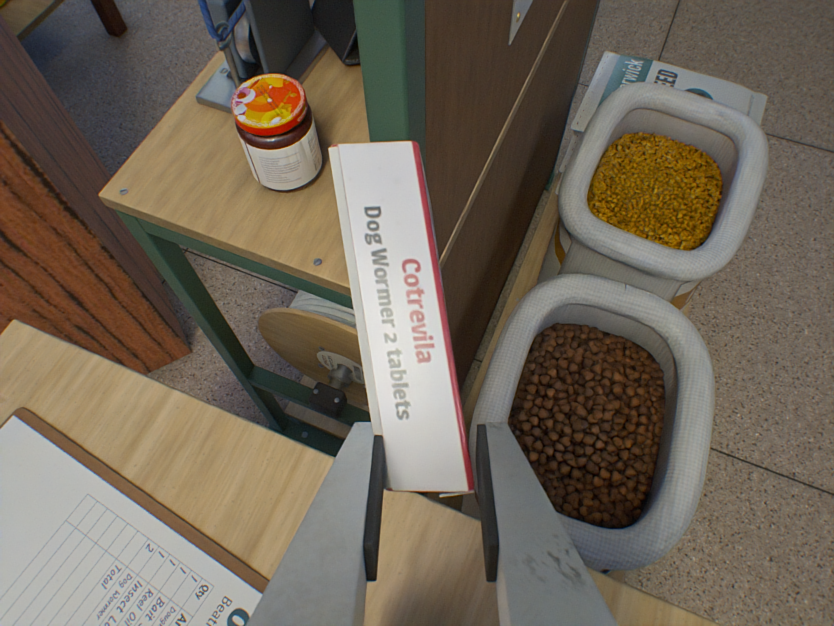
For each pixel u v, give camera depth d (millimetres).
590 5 1141
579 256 1008
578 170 992
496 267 1167
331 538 113
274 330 1077
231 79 744
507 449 132
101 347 1310
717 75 1932
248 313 1559
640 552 718
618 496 828
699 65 1955
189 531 485
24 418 532
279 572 107
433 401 136
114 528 486
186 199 673
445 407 136
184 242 691
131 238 1461
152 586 465
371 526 116
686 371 827
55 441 522
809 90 1893
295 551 111
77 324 1217
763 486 1330
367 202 141
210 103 731
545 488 840
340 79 758
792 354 1475
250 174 688
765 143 1001
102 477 506
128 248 1341
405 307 138
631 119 1111
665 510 733
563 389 889
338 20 741
